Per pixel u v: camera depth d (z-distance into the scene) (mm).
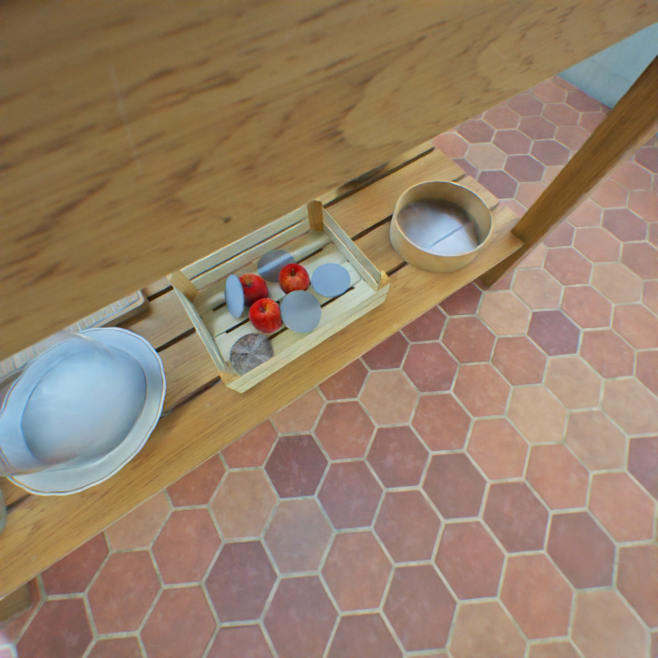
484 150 1197
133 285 128
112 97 77
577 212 1069
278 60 92
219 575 672
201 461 563
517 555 683
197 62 81
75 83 71
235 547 692
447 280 711
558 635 628
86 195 91
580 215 1064
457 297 940
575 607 646
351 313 604
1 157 74
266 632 635
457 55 132
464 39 127
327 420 799
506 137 1225
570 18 156
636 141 479
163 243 120
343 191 823
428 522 708
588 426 788
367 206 802
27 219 87
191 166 103
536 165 1162
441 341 885
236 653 621
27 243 92
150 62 76
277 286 694
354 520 710
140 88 79
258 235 666
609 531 698
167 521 713
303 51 94
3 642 631
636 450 765
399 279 713
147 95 81
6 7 58
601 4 162
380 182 835
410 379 842
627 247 1009
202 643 628
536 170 1151
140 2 67
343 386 835
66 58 67
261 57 89
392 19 103
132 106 81
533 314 915
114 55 71
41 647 627
